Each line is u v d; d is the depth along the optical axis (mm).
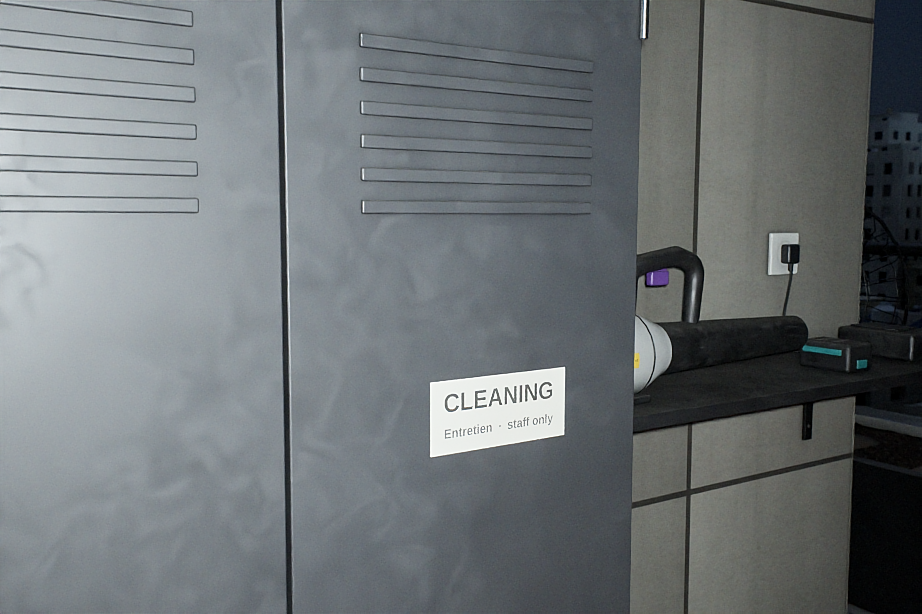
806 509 1994
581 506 958
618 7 928
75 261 666
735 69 1754
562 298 920
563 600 955
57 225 657
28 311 651
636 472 1701
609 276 952
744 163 1791
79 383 674
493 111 850
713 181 1748
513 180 869
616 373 970
